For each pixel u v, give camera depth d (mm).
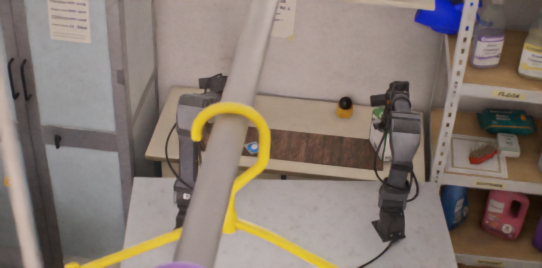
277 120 3093
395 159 2356
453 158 2903
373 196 2743
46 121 2896
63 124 2894
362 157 2933
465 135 3010
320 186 2773
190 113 2383
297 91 3206
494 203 3061
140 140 3079
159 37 3139
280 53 3113
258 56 673
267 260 2500
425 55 3036
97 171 3006
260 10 726
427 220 2660
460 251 3066
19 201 205
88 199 3098
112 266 3299
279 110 3143
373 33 3010
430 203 2725
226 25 3070
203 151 2935
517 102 3103
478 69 2677
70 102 2831
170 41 3143
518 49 2788
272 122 3082
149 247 691
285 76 3172
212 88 2713
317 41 3061
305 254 686
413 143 2331
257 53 675
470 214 3227
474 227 3170
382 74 3110
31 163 3016
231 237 2571
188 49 3155
